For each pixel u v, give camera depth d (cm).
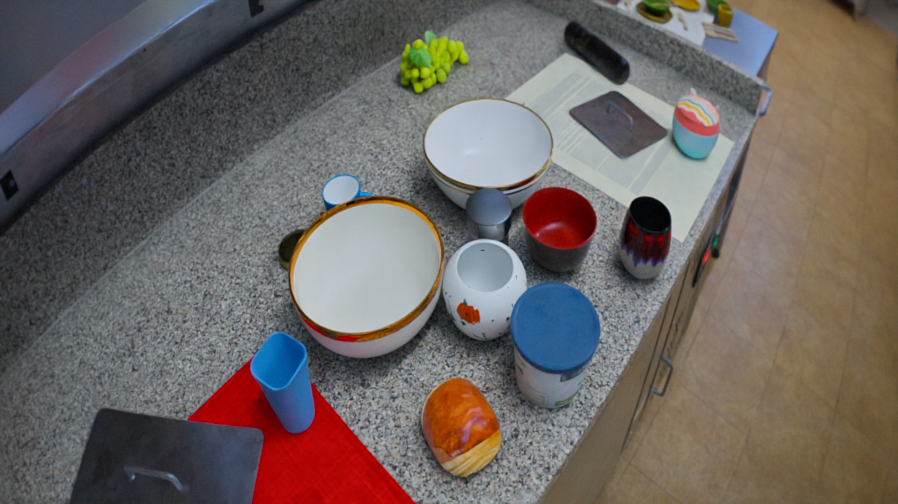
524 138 96.9
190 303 81.9
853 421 147.8
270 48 100.0
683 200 91.5
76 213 77.8
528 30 136.7
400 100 116.1
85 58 52.3
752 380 166.0
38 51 45.7
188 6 62.8
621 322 75.4
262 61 99.7
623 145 101.5
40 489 58.8
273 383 65.8
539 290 68.6
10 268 68.5
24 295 72.5
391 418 68.0
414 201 94.3
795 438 149.0
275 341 64.4
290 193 97.9
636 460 153.5
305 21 103.9
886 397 150.4
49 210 72.7
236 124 100.7
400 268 82.4
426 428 63.5
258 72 100.0
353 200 81.1
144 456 63.4
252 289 83.2
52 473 60.9
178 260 88.5
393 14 122.0
